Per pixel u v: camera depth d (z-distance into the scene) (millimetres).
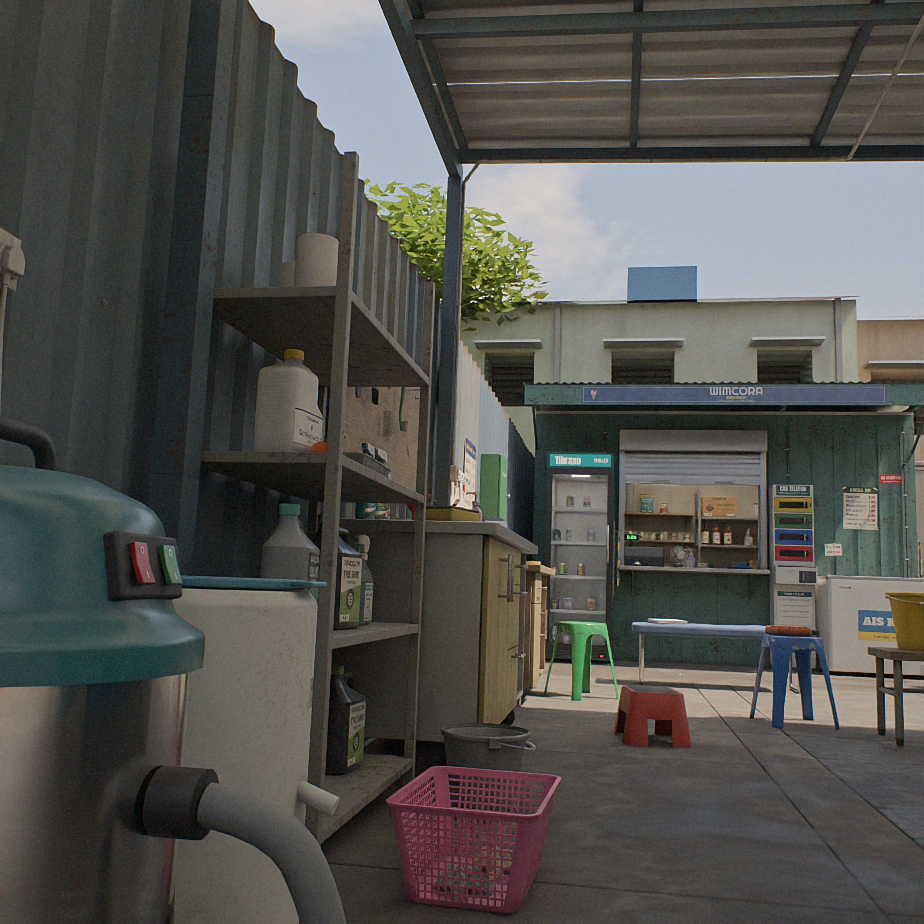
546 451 9097
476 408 6413
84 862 720
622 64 4232
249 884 1364
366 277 3620
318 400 2936
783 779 3212
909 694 6395
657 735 4113
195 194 1969
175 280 1947
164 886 817
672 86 4380
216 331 2252
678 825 2508
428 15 3975
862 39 3842
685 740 3815
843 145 4845
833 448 8637
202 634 892
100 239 1785
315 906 753
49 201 1624
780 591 8280
